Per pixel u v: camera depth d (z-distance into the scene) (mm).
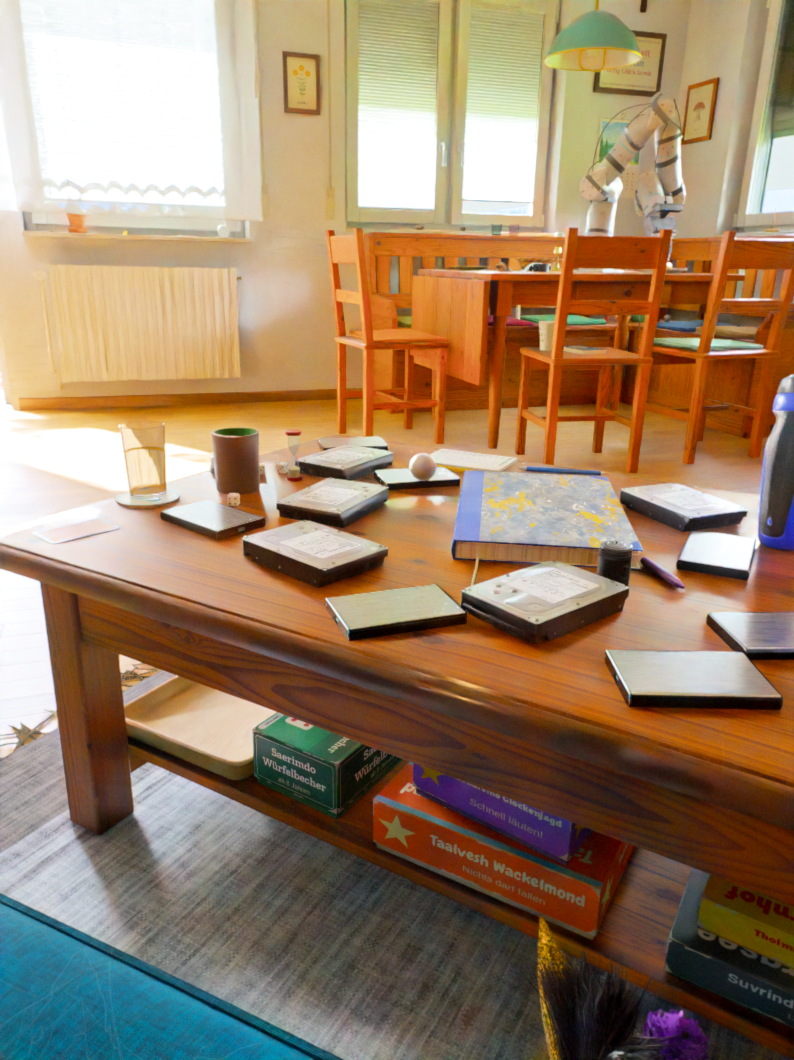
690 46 4743
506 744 745
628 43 3384
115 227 4236
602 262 2872
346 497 1118
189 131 4175
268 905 1031
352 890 1057
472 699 676
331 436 1618
